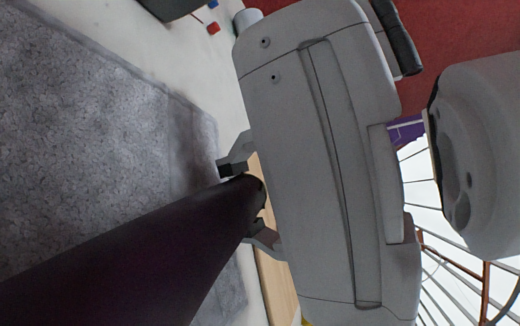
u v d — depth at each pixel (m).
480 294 1.605
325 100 0.076
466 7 0.491
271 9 0.627
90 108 0.059
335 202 0.081
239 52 0.091
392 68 0.067
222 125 0.195
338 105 0.074
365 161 0.072
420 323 4.241
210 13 0.220
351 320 0.085
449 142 0.070
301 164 0.086
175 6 0.106
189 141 0.128
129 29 0.084
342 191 0.080
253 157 0.242
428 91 1.507
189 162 0.123
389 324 0.068
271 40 0.080
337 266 0.085
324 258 0.089
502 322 1.037
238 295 0.134
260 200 0.123
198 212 0.070
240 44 0.090
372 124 0.066
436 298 3.347
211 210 0.076
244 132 0.110
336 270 0.086
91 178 0.056
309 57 0.075
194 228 0.062
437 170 0.077
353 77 0.065
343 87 0.071
